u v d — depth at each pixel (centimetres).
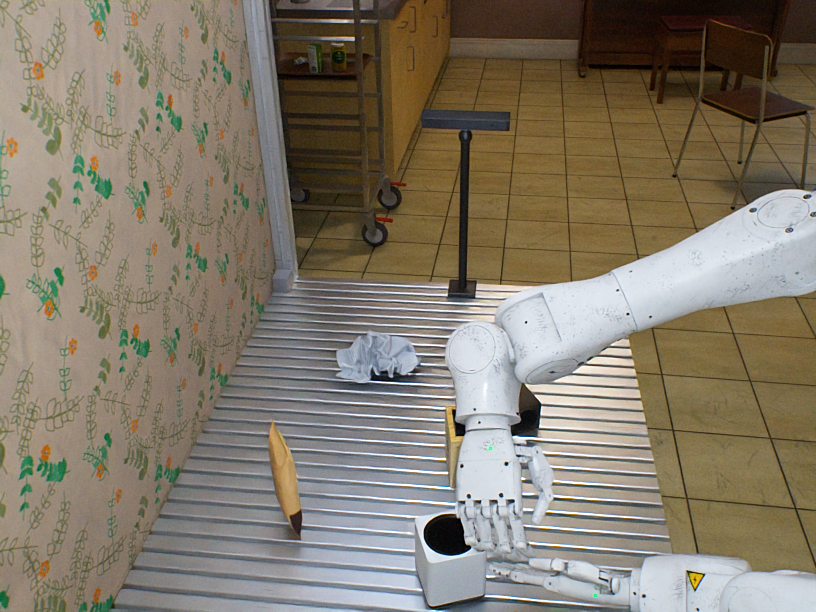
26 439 83.4
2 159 77.2
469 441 92.8
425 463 125.9
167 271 117.0
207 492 121.5
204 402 134.6
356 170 391.2
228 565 109.5
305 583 107.6
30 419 84.0
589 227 376.6
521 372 91.3
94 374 97.0
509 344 94.0
